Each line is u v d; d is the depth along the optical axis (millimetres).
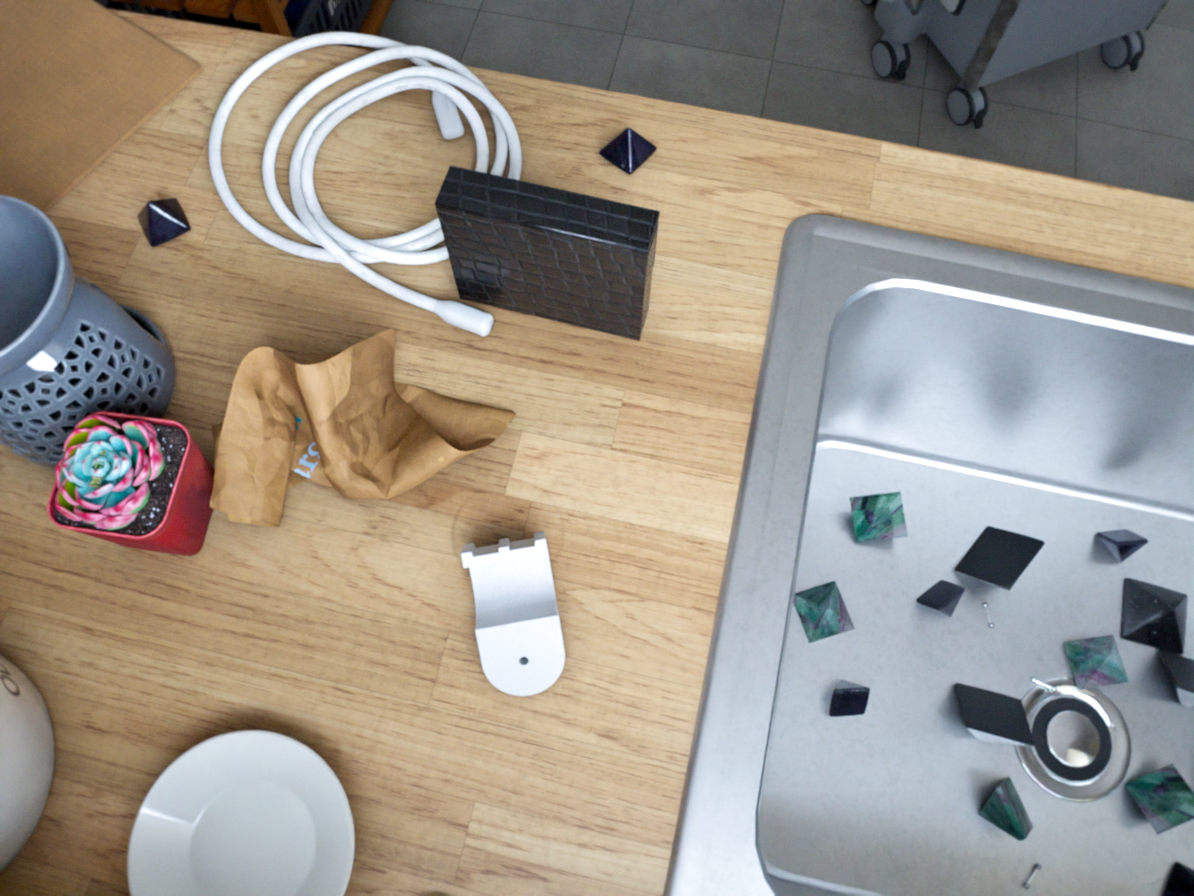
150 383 507
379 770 454
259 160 594
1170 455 662
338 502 506
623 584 489
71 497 440
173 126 605
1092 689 680
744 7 1844
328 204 580
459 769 454
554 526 501
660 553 496
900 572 716
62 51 626
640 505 506
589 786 451
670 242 569
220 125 597
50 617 482
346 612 484
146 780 452
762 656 473
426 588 489
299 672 472
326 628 481
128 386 491
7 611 483
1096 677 671
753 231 572
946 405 672
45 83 615
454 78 591
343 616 483
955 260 561
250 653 476
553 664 462
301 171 582
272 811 439
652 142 598
